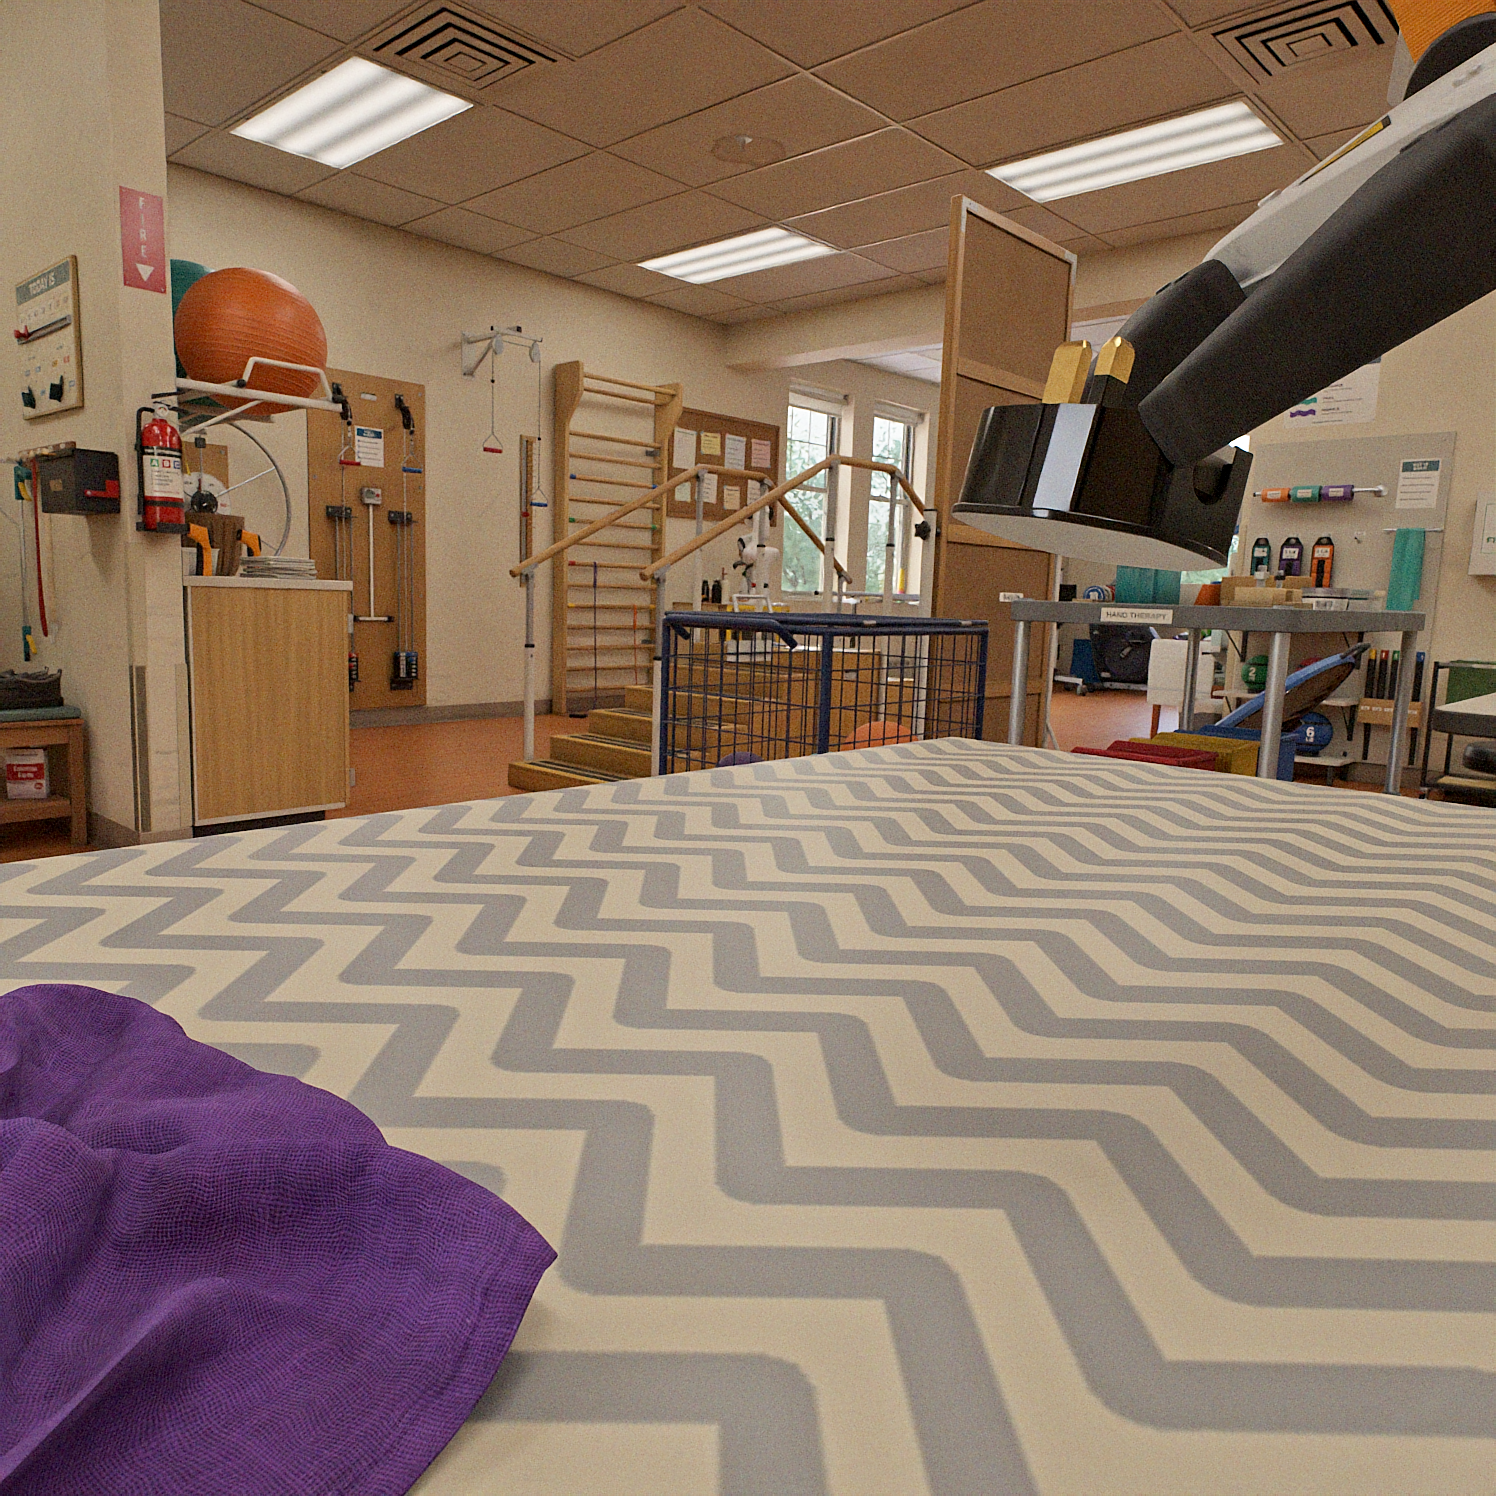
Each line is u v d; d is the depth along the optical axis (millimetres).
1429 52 256
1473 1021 381
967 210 2738
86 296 3216
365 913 459
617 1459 177
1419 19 256
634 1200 251
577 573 7502
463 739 6112
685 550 4227
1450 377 5295
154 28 3044
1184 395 210
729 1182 260
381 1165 219
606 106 4593
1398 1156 284
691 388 8079
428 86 4450
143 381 3116
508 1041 335
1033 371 3072
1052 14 3771
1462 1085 329
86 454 3075
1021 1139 285
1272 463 5839
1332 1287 229
